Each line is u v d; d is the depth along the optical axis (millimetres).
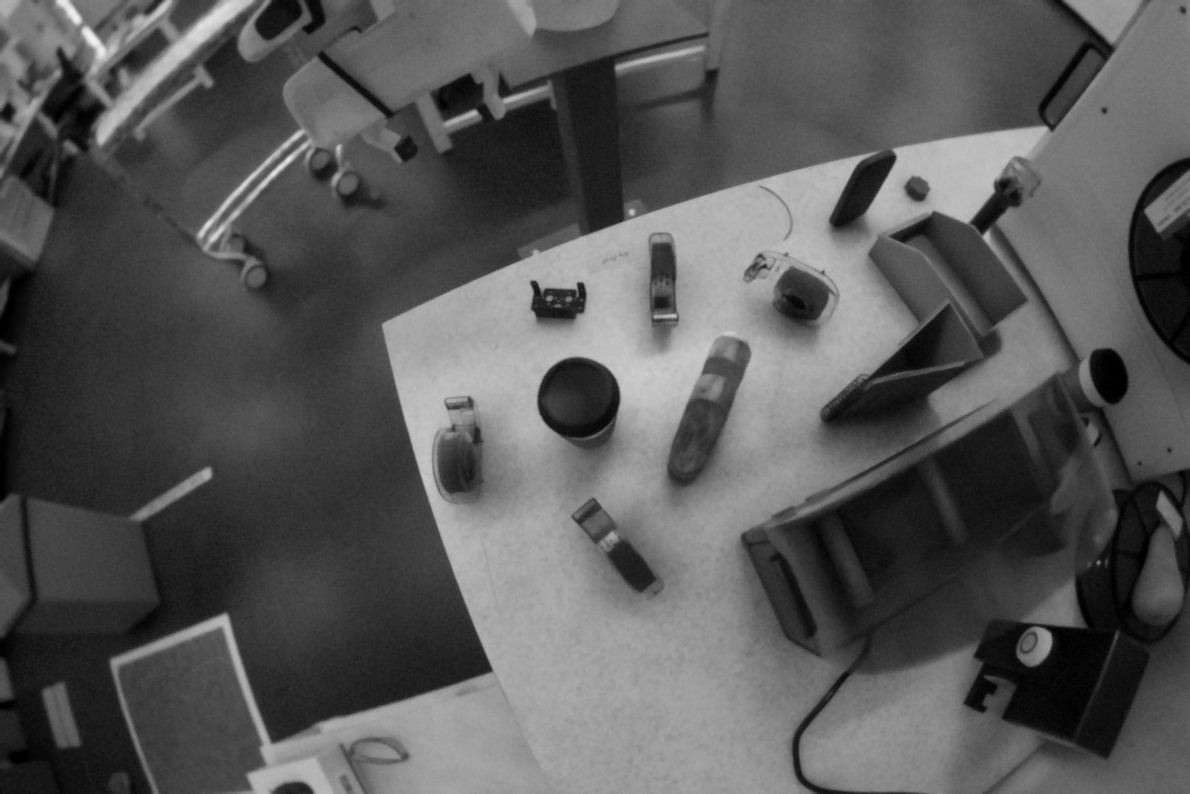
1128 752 268
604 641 433
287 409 1444
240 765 1108
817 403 489
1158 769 216
